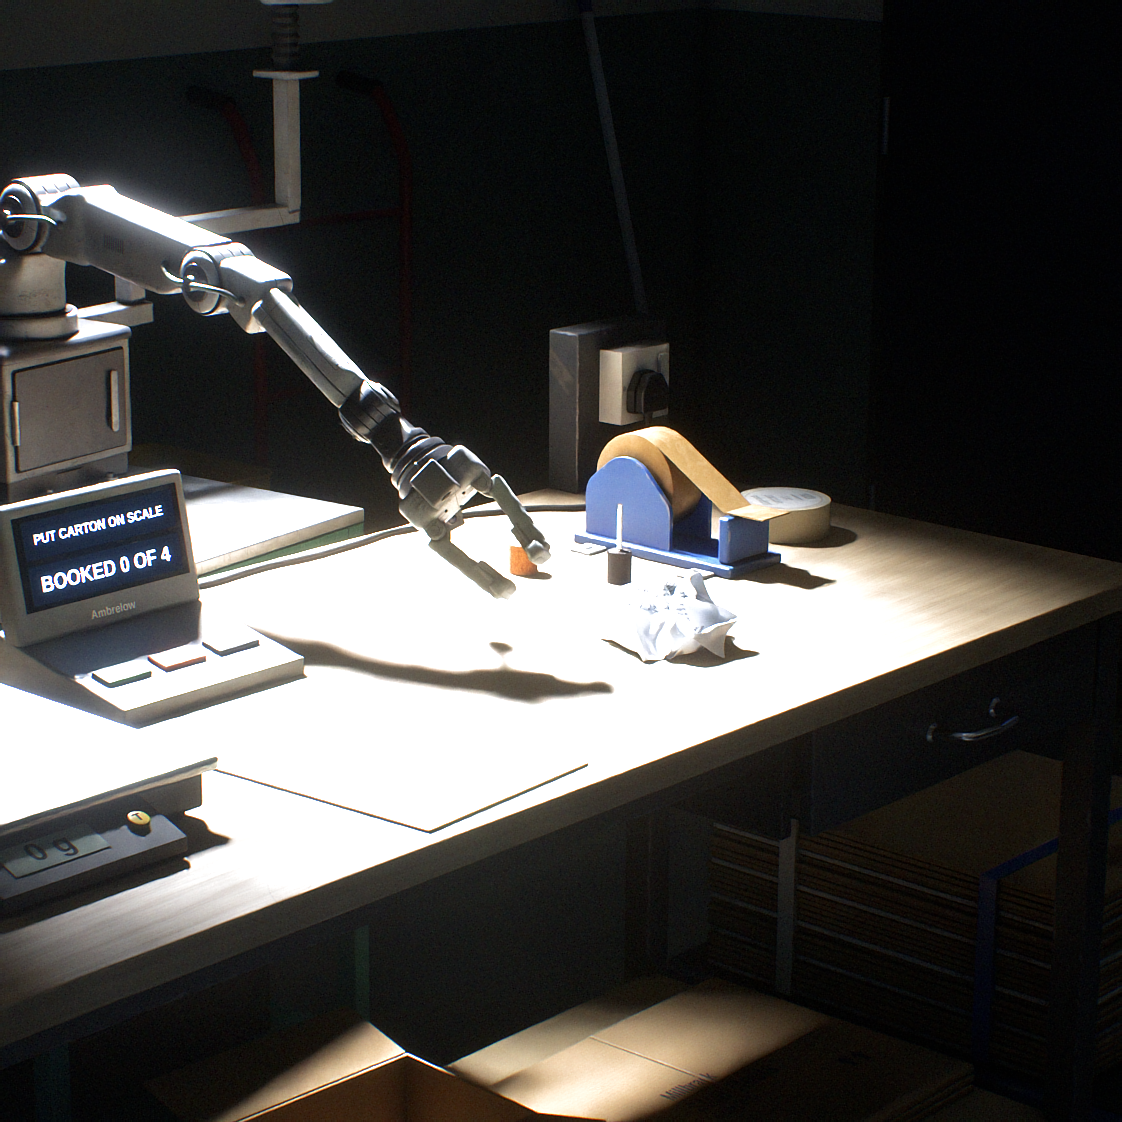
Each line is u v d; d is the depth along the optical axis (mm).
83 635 2704
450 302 5566
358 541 3174
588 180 5800
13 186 3107
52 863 2194
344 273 5340
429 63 5406
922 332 5760
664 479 3118
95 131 4847
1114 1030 3512
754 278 6016
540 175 5691
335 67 5229
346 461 5433
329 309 5328
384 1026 4023
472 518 3297
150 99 4923
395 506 5555
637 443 3134
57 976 2053
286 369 5275
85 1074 3222
